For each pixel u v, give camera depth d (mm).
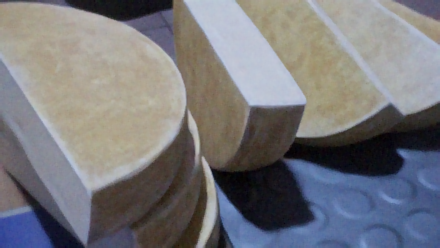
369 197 291
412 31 322
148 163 193
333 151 319
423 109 302
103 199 182
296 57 316
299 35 319
